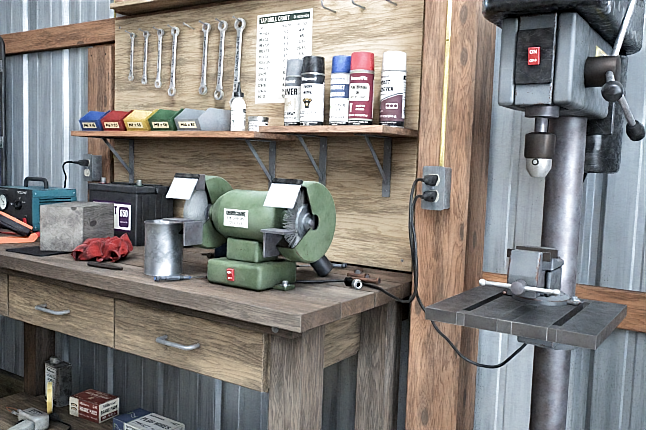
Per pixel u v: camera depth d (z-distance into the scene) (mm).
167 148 2302
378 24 1796
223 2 2137
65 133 2738
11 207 2434
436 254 1600
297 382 1373
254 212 1468
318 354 1416
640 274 1506
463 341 1599
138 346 1631
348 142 1872
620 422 1546
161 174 2326
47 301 1846
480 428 1746
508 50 1082
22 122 2904
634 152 1497
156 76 2314
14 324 3034
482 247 1661
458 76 1543
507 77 1085
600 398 1568
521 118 1642
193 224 1553
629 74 1494
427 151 1599
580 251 1576
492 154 1688
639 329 1475
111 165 2524
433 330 1615
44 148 2819
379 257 1834
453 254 1574
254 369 1414
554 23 1038
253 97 2065
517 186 1657
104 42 2501
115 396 2466
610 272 1540
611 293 1505
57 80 2739
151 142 2348
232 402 2262
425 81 1592
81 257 1808
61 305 1809
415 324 1643
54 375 2525
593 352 1577
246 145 2092
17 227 2125
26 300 1907
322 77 1778
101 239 1856
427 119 1595
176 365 1555
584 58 1084
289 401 1388
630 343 1526
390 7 1773
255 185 2079
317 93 1772
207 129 1978
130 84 2396
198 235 1570
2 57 2777
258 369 1407
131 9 2313
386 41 1785
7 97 2962
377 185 1825
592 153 1342
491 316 1054
